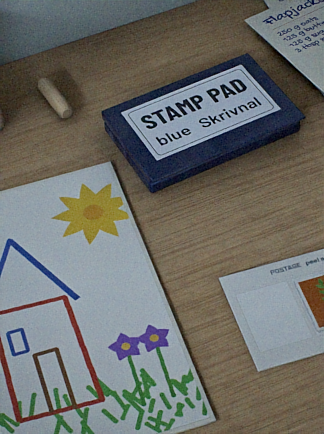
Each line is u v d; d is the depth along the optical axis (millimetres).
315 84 647
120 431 514
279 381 527
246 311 553
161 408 521
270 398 522
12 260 582
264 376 530
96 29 692
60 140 637
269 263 572
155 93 636
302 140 625
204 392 525
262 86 634
